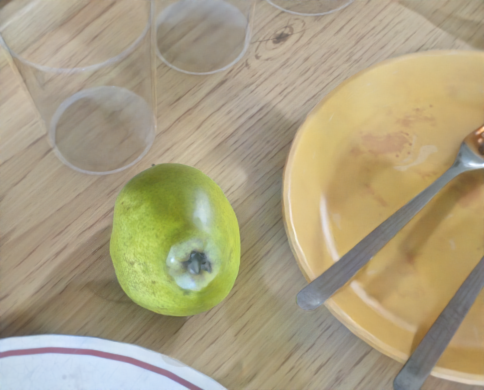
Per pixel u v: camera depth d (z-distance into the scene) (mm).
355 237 445
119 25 522
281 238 451
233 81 501
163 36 518
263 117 489
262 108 492
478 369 397
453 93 487
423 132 477
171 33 519
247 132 484
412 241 444
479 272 414
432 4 531
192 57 510
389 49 513
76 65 507
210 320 429
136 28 521
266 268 443
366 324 408
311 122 460
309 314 430
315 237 437
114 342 375
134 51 512
